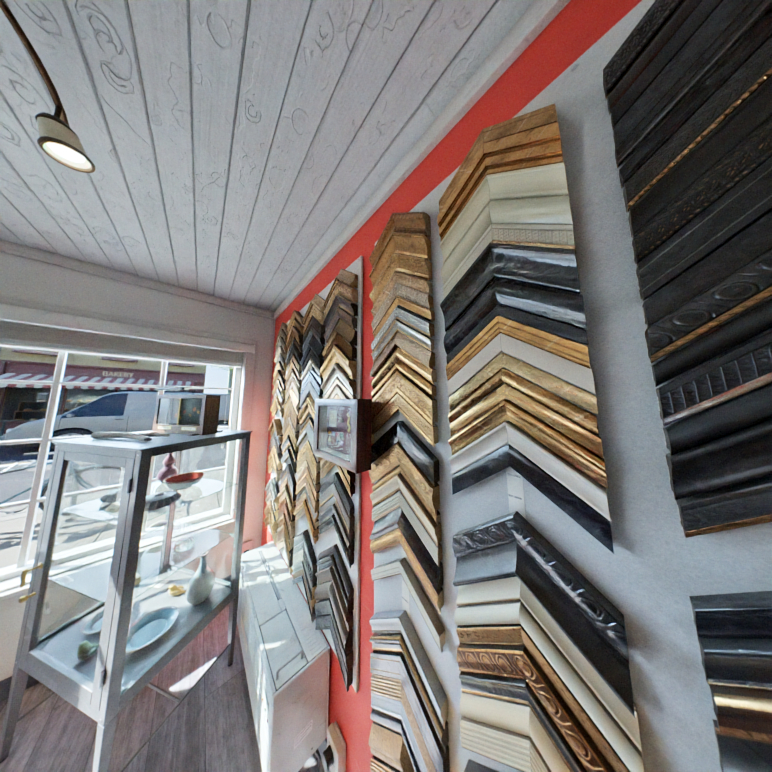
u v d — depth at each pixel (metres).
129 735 0.775
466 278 0.416
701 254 0.221
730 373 0.204
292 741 0.630
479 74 0.459
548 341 0.316
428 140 0.559
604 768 0.242
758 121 0.207
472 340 0.404
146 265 1.134
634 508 0.255
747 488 0.195
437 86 0.490
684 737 0.219
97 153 0.622
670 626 0.230
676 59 0.249
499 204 0.380
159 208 0.799
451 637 0.411
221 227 0.890
